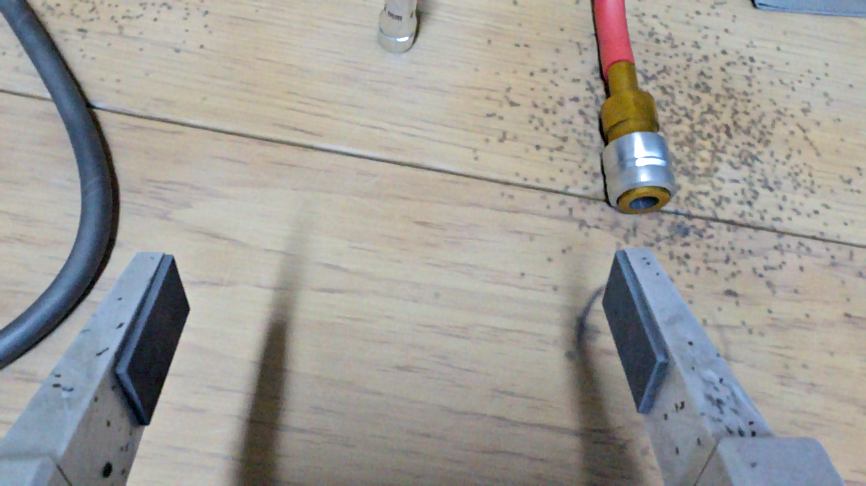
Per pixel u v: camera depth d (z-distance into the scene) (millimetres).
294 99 276
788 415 251
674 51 327
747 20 346
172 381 218
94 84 262
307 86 280
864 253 291
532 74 304
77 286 219
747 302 270
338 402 224
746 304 269
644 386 128
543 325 250
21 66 260
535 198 275
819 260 285
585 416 237
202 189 250
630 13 334
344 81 284
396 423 224
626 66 289
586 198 283
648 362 126
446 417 228
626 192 263
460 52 303
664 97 312
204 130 262
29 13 262
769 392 253
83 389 109
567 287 259
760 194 296
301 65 284
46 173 243
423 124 281
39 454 99
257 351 227
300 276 242
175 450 209
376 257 250
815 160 311
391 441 221
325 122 273
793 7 353
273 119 270
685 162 297
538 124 292
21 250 229
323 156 266
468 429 228
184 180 251
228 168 256
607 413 239
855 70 343
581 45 318
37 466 93
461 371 236
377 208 260
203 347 225
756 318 267
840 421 253
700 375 115
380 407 226
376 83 287
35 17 272
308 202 256
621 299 142
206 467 208
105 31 274
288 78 280
